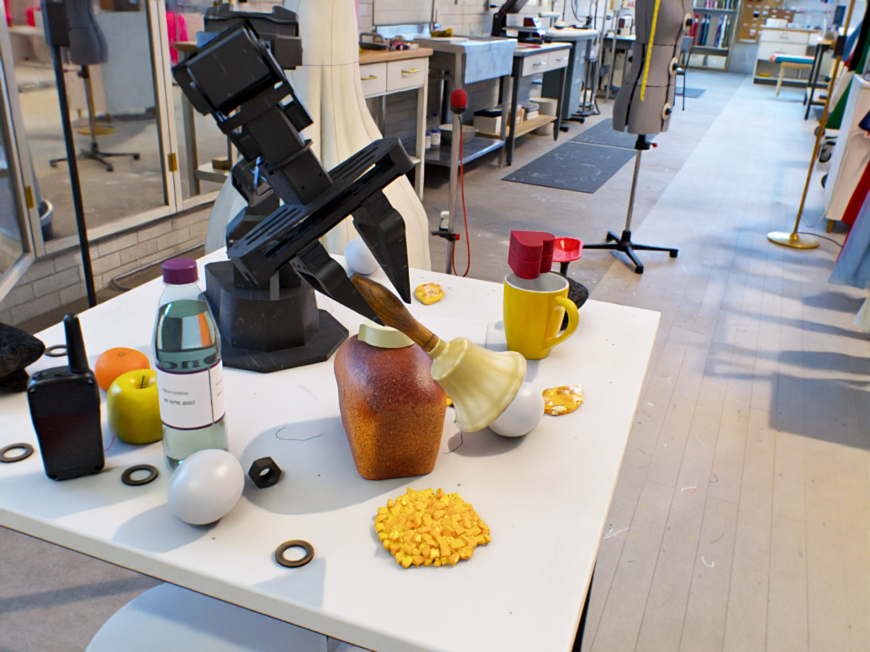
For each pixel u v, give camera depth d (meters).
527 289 1.091
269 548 0.682
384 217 0.569
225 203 2.462
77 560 1.694
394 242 0.581
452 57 5.078
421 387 0.753
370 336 0.785
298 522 0.717
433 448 0.781
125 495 0.738
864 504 2.061
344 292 0.568
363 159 0.571
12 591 1.600
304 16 2.222
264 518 0.719
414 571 0.666
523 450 0.852
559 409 0.925
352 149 2.385
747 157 6.694
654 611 1.655
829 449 2.310
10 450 0.795
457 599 0.638
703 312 3.275
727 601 1.696
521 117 6.339
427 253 2.703
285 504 0.740
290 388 0.949
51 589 1.612
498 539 0.711
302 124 0.541
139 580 1.650
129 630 0.957
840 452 2.298
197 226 3.578
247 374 0.976
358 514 0.733
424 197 4.778
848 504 2.057
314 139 2.308
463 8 5.923
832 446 2.327
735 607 1.680
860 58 6.199
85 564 1.685
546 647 0.597
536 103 6.699
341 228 2.304
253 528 0.705
